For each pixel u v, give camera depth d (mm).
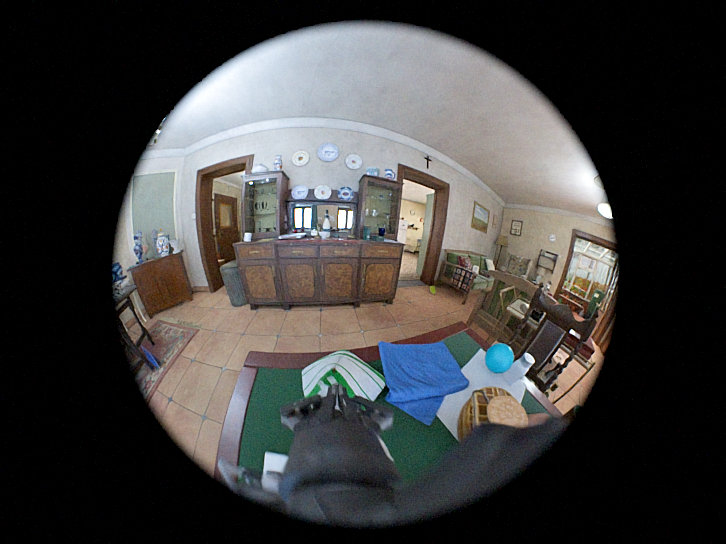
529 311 361
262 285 1298
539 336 278
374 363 298
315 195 1480
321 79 410
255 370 211
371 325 1443
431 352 323
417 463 77
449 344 352
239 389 152
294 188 1385
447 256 2410
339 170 1484
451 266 2298
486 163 1320
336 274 1506
